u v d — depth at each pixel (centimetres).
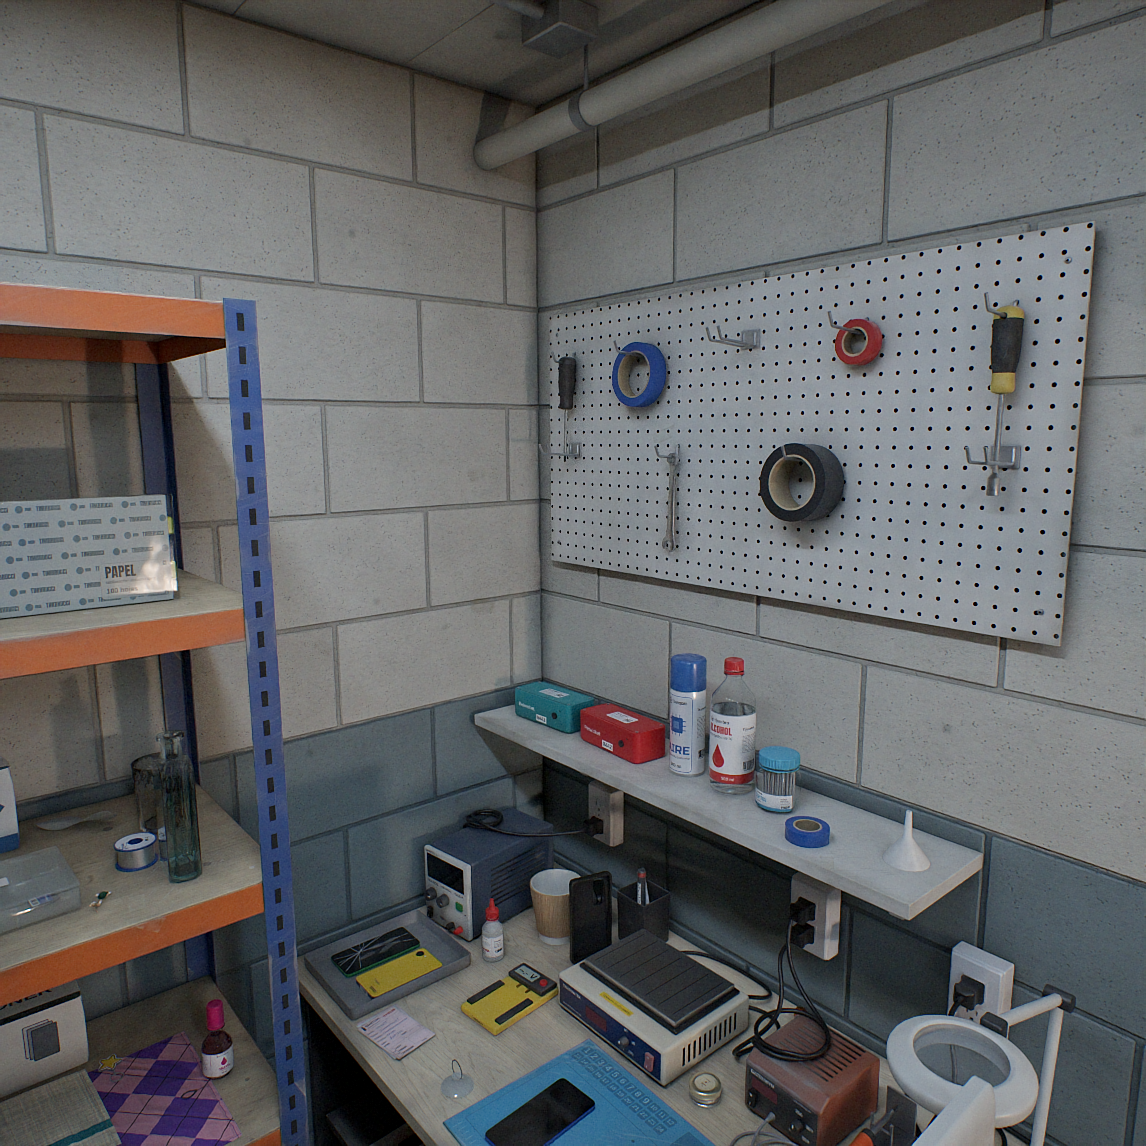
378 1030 138.3
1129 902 103.2
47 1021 122.1
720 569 144.4
